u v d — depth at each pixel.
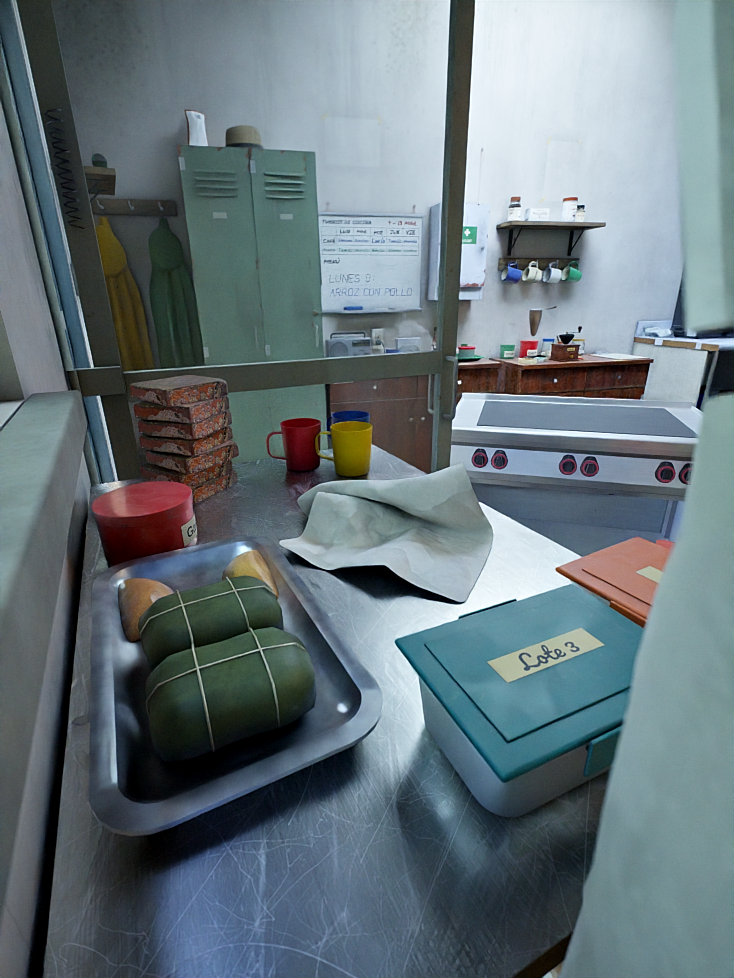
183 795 0.307
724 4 0.068
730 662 0.069
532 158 2.814
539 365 2.825
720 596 0.071
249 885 0.279
